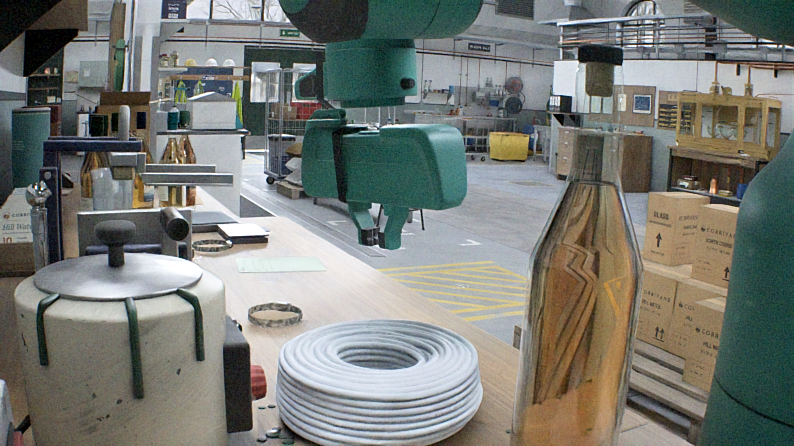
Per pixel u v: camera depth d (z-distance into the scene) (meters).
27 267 0.916
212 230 1.311
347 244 5.485
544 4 17.261
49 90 12.492
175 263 0.476
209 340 0.436
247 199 7.633
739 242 0.251
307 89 0.682
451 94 16.329
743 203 0.256
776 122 7.841
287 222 1.455
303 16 0.505
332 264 1.101
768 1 0.179
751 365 0.234
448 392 0.509
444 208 0.612
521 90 17.176
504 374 0.670
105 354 0.383
